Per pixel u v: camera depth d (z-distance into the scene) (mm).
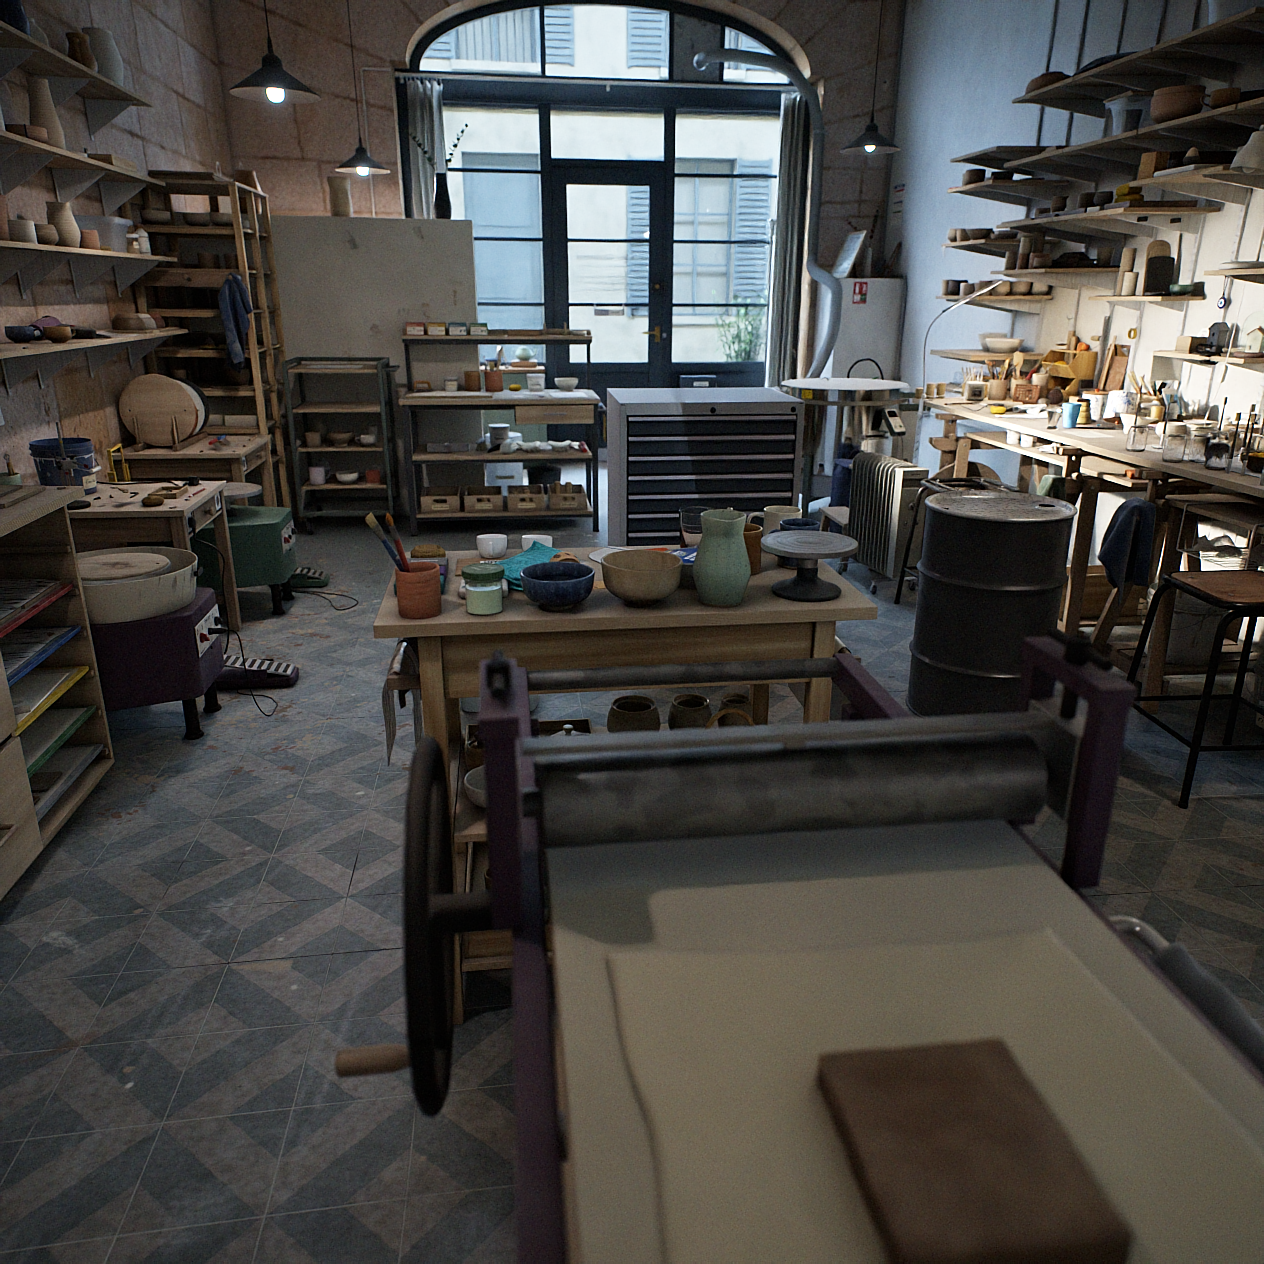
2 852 2296
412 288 6022
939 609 3297
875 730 991
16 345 3629
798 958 855
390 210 7426
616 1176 649
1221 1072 742
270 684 3670
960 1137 648
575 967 844
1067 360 5377
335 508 6381
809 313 8078
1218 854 2639
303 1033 1986
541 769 955
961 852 1021
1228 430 3897
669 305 8196
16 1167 1700
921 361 7320
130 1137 1753
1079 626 4015
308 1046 1952
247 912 2365
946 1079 694
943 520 3222
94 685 2881
